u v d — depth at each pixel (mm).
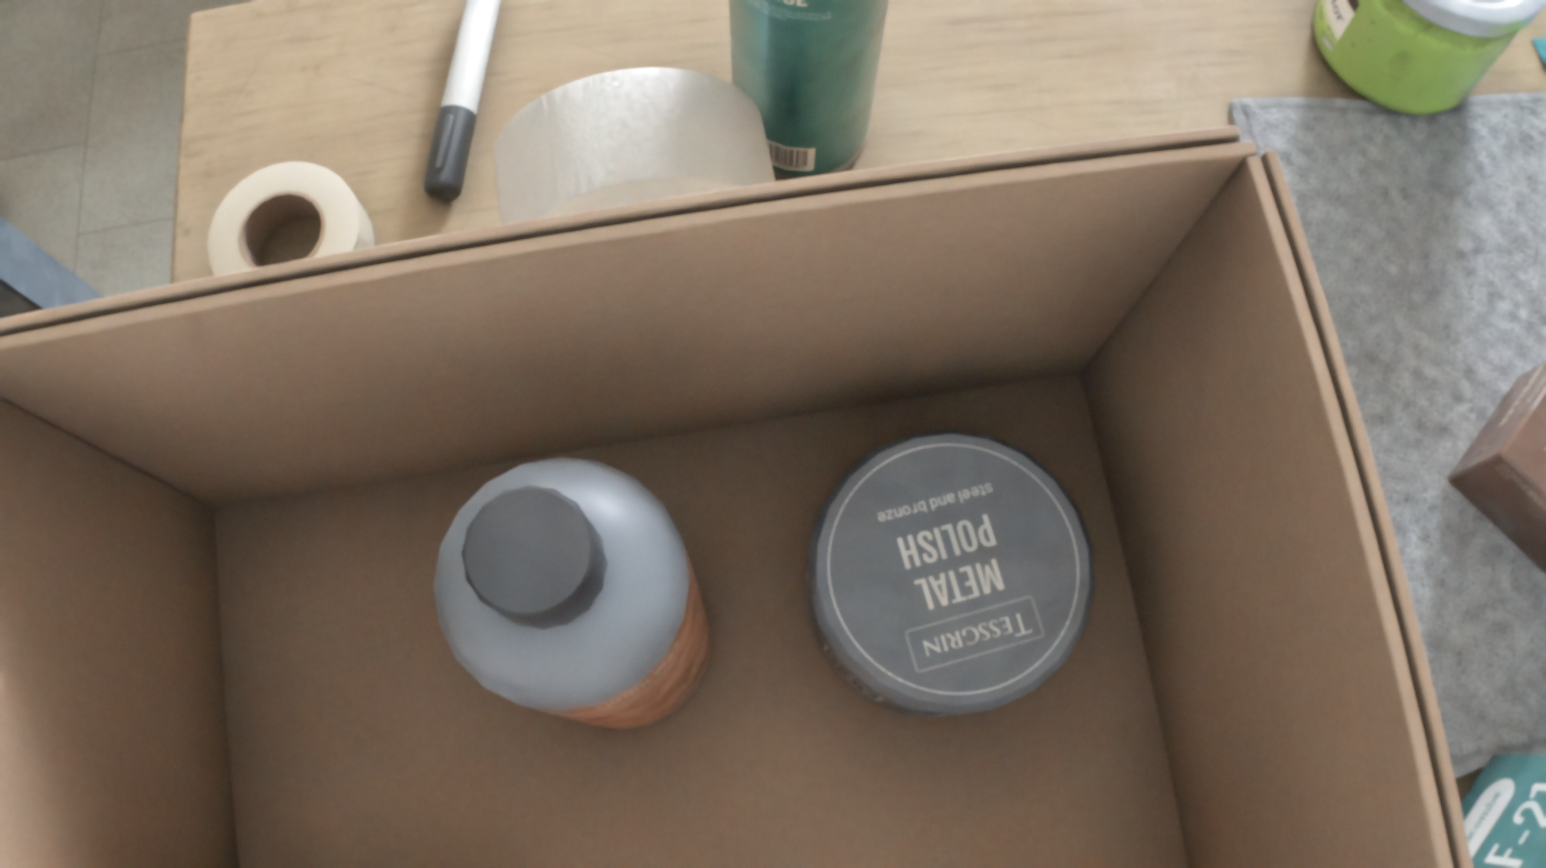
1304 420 315
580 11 572
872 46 458
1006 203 333
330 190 519
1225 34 564
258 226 528
